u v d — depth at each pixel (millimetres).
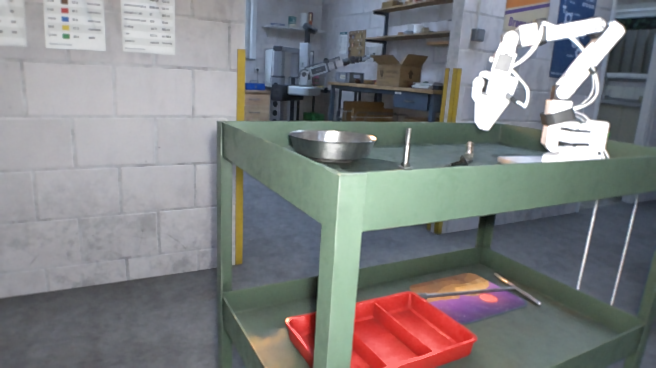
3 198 1656
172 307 1771
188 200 2009
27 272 1758
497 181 512
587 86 3217
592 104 3299
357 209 420
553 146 745
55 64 1635
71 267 1835
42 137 1672
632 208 3788
